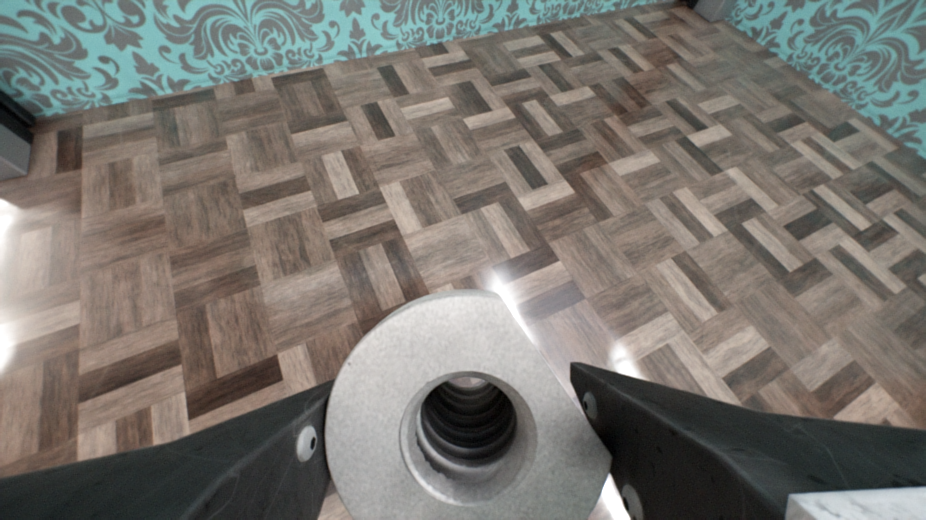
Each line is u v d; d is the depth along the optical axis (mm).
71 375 219
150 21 298
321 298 258
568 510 69
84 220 272
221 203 291
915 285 312
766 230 328
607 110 397
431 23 410
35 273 248
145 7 290
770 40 493
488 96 391
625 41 475
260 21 333
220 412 216
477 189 322
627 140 375
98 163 300
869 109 430
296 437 59
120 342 231
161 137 320
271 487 50
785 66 479
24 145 295
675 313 277
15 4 257
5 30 266
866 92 428
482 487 72
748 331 275
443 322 67
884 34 399
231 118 340
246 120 340
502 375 68
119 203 282
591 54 452
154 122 329
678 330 270
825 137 408
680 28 506
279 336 241
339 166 322
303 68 387
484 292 71
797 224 336
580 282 283
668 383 249
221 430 56
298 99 361
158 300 246
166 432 208
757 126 407
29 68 289
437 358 68
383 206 304
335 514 196
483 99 388
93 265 255
